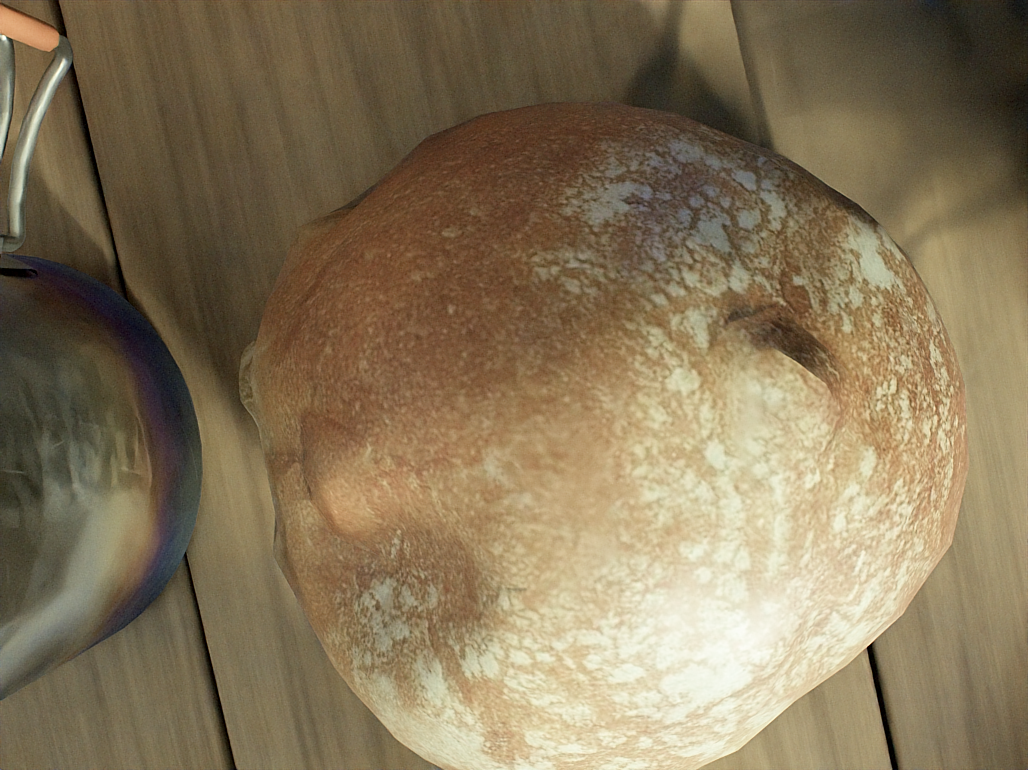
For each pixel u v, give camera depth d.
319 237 0.137
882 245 0.126
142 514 0.158
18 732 0.191
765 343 0.108
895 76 0.157
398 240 0.120
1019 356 0.157
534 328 0.109
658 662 0.109
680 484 0.106
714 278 0.111
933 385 0.121
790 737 0.167
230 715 0.183
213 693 0.185
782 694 0.119
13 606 0.129
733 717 0.118
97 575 0.149
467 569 0.113
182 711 0.185
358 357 0.118
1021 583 0.159
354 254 0.125
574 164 0.121
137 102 0.179
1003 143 0.156
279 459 0.135
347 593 0.130
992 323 0.158
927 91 0.156
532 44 0.167
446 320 0.112
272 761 0.182
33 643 0.139
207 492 0.181
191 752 0.185
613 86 0.165
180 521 0.172
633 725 0.115
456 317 0.112
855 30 0.157
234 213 0.177
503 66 0.168
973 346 0.158
